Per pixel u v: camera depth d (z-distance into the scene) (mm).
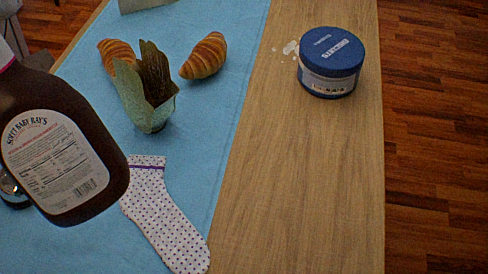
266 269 555
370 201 621
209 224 605
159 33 931
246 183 654
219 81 816
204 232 596
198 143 711
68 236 590
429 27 2499
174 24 953
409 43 2390
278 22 949
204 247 574
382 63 2271
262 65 847
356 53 752
